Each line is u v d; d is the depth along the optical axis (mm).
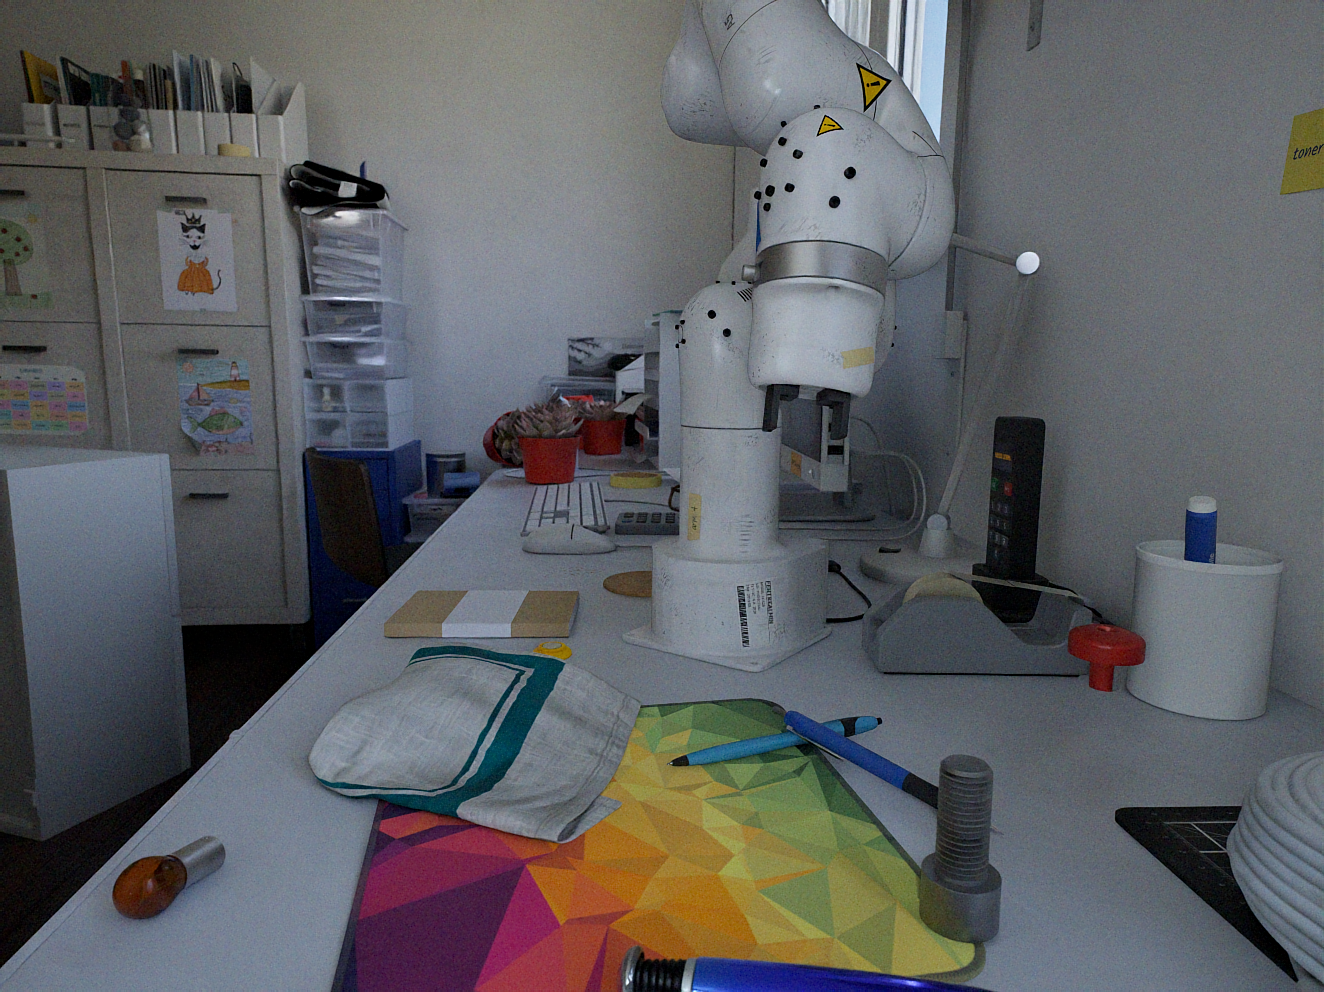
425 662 552
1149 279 776
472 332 3298
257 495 2859
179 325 2766
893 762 507
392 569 2333
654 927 353
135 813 1977
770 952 339
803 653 694
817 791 465
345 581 2964
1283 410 627
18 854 1820
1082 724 565
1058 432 926
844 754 486
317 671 647
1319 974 312
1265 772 376
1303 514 610
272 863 402
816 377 501
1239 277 669
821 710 581
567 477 1637
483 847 409
